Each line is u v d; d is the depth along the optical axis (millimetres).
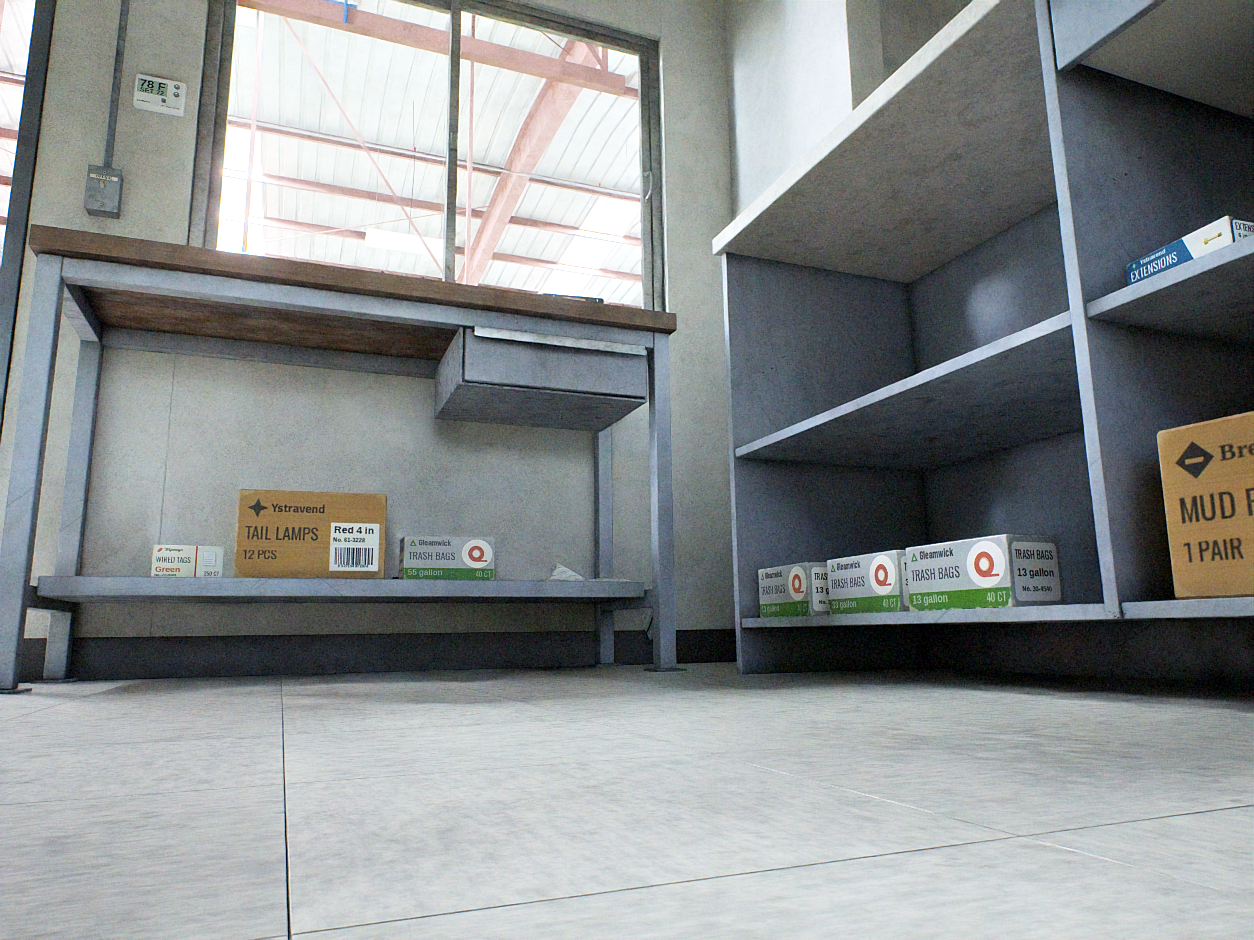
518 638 2395
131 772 603
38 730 896
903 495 2095
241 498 1881
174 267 1776
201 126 2344
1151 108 1220
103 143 2219
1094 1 1101
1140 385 1106
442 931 270
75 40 2238
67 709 1166
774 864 341
